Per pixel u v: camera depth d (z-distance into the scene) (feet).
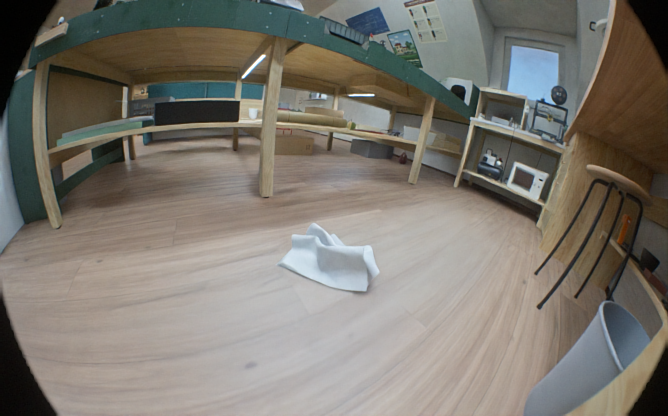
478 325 1.300
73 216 1.235
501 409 0.593
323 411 0.708
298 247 1.955
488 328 1.259
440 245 2.490
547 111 4.111
